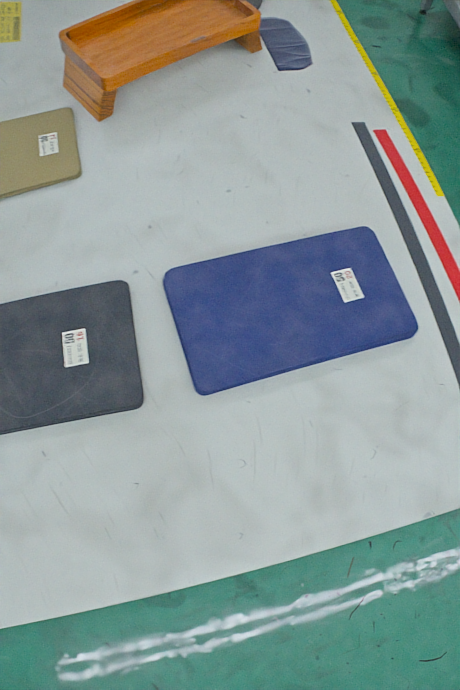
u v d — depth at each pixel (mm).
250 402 593
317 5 813
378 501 583
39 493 538
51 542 527
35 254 608
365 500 581
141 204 644
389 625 1378
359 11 2065
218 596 1344
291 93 733
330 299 621
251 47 736
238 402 591
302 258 631
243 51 751
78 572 523
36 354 562
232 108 709
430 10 2144
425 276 668
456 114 1939
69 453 553
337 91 748
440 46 2069
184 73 721
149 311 606
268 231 655
